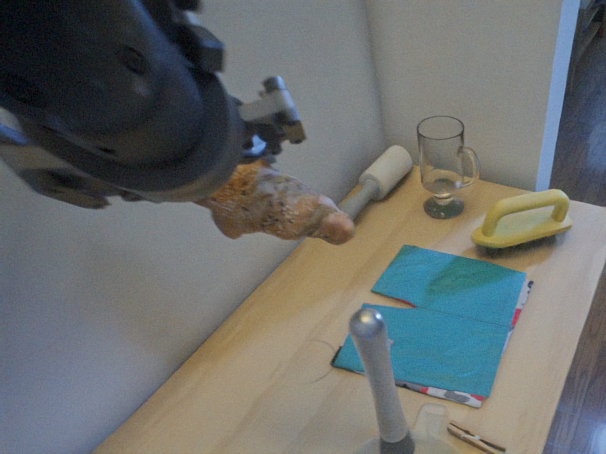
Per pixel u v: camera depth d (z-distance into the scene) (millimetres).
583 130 2780
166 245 535
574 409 1592
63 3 157
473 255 734
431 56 755
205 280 601
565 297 674
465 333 625
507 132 799
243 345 622
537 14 658
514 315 647
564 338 626
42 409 478
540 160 819
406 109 841
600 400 1614
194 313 600
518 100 752
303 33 636
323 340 627
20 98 157
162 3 178
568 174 2491
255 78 583
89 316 484
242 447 530
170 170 214
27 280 436
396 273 700
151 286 533
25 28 156
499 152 832
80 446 521
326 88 707
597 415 1577
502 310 651
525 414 554
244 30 555
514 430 540
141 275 518
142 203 497
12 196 416
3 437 465
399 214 801
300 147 692
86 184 294
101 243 473
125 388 543
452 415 553
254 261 673
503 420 549
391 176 809
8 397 455
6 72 156
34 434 482
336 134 762
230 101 226
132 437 539
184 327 592
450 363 594
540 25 666
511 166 843
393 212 804
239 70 560
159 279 540
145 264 519
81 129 162
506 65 721
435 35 730
